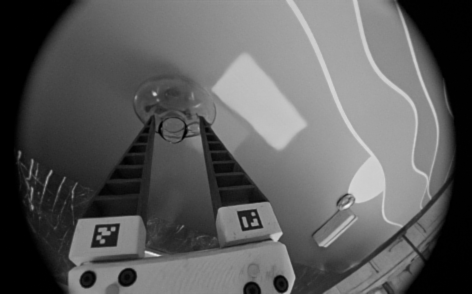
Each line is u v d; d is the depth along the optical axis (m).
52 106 0.237
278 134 0.363
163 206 0.382
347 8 0.270
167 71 0.259
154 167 0.331
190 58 0.258
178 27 0.234
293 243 0.604
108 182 0.121
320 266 0.795
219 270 0.085
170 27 0.232
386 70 0.351
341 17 0.276
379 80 0.359
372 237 0.801
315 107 0.353
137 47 0.233
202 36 0.247
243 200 0.146
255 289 0.081
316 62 0.307
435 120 0.490
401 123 0.447
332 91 0.344
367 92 0.367
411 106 0.426
